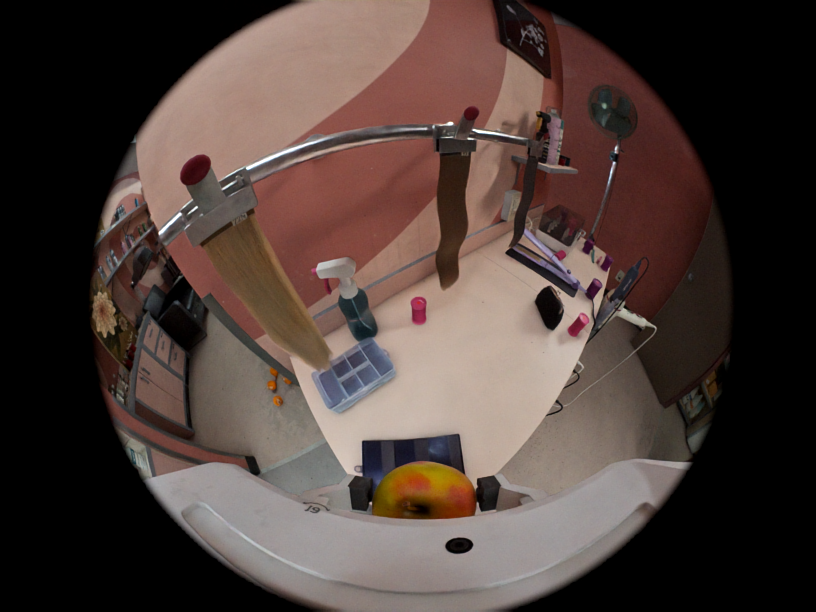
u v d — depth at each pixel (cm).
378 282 49.2
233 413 99.0
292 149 12.4
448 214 28.9
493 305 51.7
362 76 16.9
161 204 9.0
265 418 101.6
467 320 49.0
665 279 79.6
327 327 46.4
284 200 25.1
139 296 64.7
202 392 104.2
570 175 132.2
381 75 18.1
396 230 44.1
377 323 49.7
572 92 63.9
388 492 7.0
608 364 110.6
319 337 27.9
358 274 45.0
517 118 39.8
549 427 92.1
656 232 74.9
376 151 29.1
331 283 41.5
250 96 9.7
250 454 80.7
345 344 46.0
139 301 68.7
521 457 83.4
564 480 64.2
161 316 89.6
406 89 22.3
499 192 58.9
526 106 37.4
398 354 43.9
